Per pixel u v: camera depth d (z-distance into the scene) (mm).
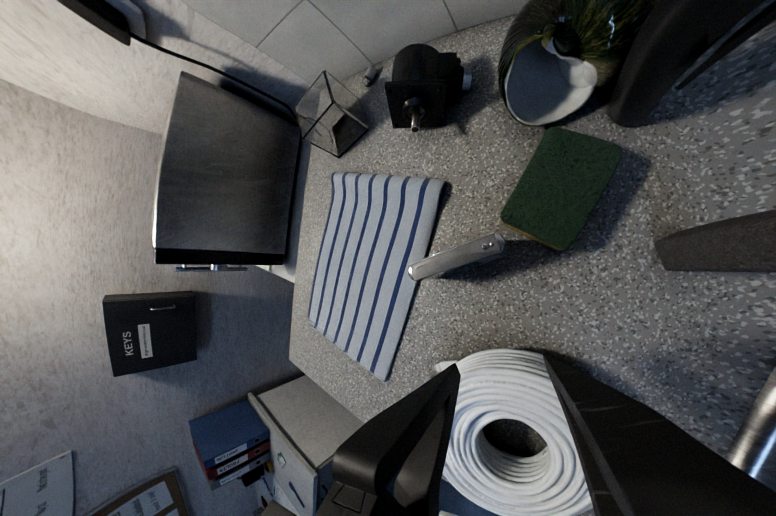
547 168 161
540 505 135
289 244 572
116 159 564
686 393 117
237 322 1054
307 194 418
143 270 704
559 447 135
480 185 224
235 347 1063
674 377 123
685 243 99
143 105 450
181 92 309
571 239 153
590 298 167
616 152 131
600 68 121
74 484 568
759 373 100
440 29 233
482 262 205
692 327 118
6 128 406
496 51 206
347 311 339
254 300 1112
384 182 284
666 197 130
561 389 70
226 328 1012
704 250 85
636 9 91
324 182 385
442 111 223
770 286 98
